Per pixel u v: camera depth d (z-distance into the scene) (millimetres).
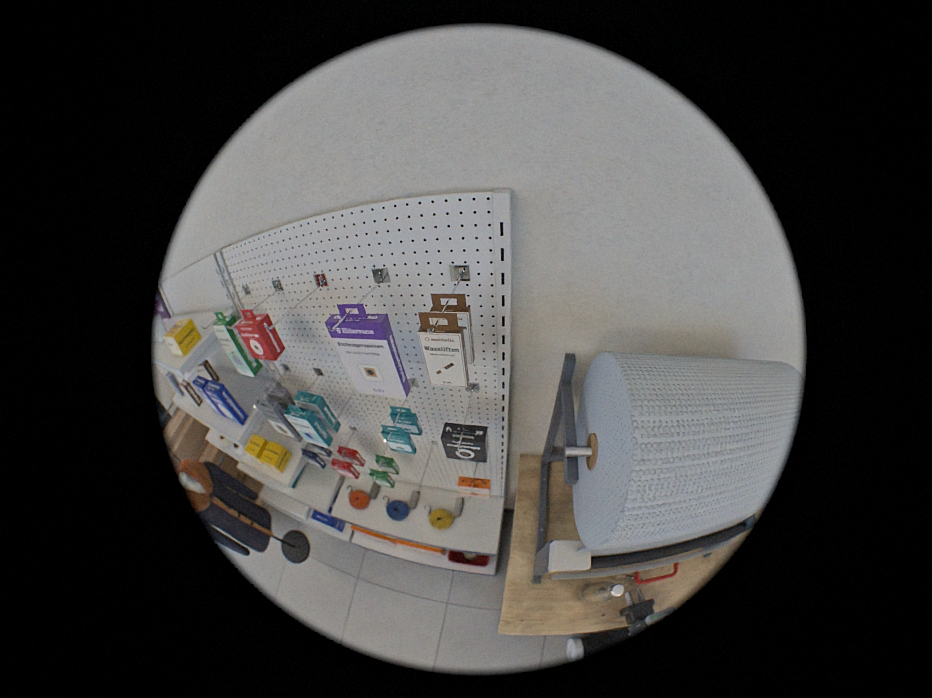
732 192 333
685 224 422
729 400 327
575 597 587
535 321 648
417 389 796
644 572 597
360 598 1097
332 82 308
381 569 1285
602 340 652
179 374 476
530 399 831
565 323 638
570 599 585
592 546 387
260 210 518
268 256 556
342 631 867
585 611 537
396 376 540
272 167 438
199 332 605
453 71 308
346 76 303
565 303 604
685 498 294
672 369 399
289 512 1405
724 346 585
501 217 444
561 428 911
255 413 794
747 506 278
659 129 312
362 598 1100
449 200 444
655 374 392
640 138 338
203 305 725
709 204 375
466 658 809
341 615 967
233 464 1326
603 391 495
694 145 305
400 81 323
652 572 587
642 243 477
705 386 356
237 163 413
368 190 487
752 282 443
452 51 276
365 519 1168
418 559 1259
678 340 608
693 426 319
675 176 365
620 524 315
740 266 432
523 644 874
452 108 364
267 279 606
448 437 654
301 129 380
